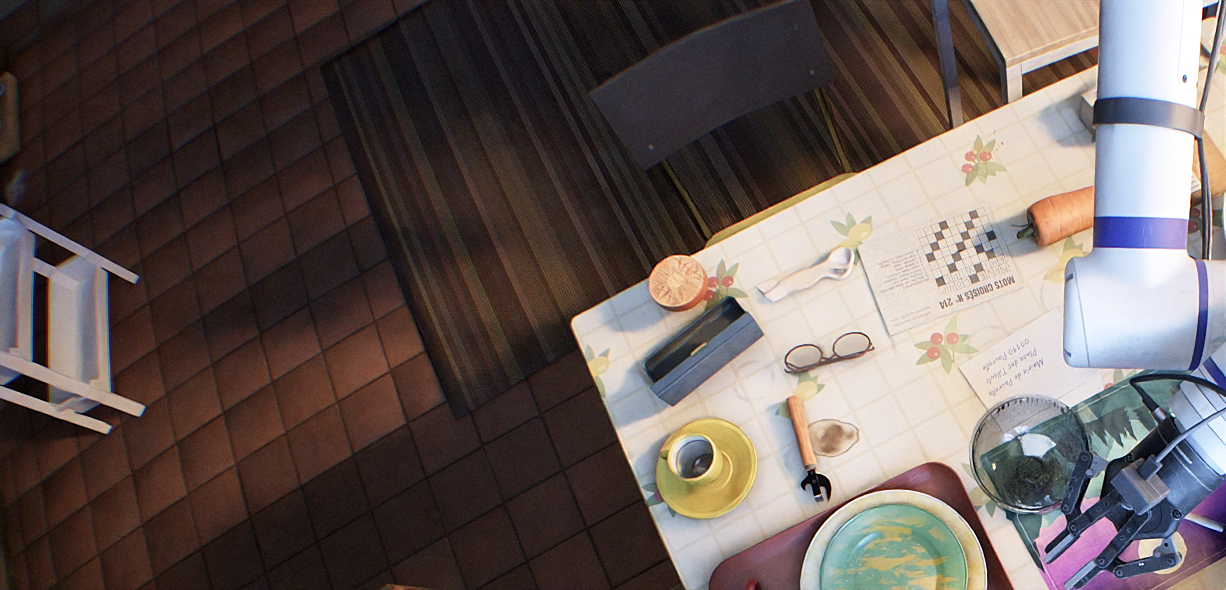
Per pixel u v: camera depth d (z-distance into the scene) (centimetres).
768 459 103.7
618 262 189.9
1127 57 60.1
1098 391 105.4
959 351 106.4
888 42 201.0
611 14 203.3
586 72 199.9
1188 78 61.4
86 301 181.2
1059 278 108.2
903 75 199.1
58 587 176.5
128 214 195.2
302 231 193.1
